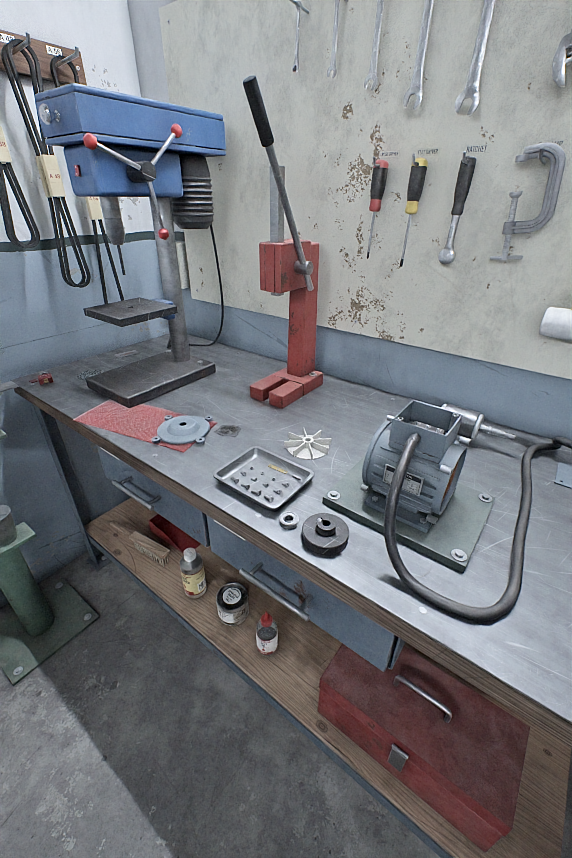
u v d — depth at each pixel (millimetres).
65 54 1071
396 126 845
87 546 1602
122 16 1167
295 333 1086
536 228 737
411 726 834
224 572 1375
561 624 522
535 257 790
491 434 944
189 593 1270
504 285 843
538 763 914
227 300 1377
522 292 828
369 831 953
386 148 874
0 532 921
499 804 727
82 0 1080
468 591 565
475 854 787
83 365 1314
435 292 936
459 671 501
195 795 1008
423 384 1084
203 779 1036
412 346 1058
